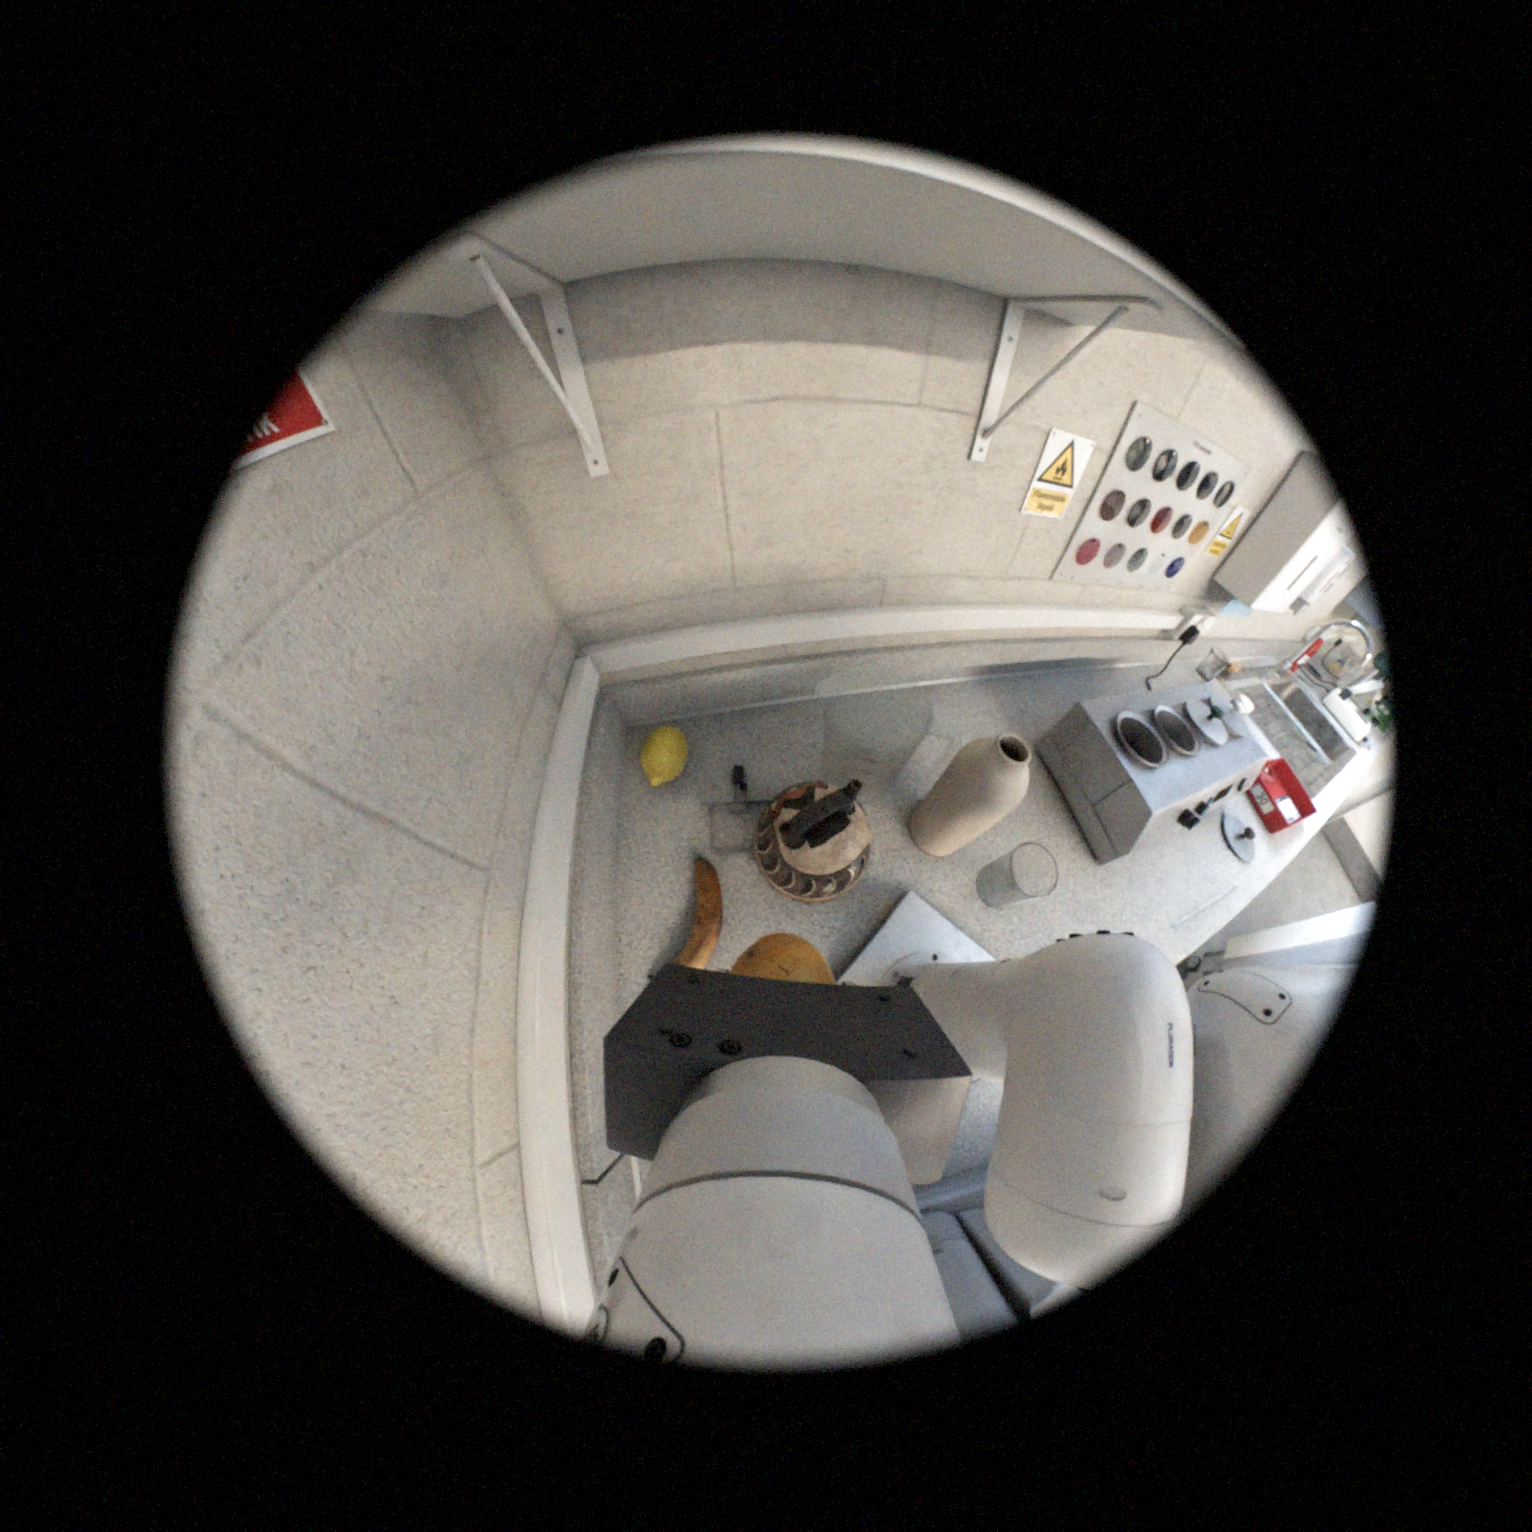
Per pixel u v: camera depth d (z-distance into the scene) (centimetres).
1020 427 28.9
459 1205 9.1
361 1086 8.2
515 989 22.5
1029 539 42.4
